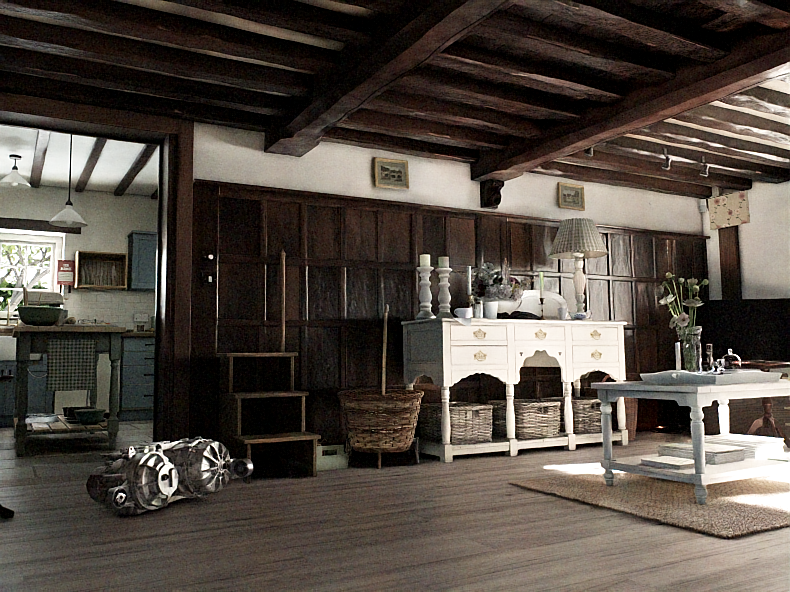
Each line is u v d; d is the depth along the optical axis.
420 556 2.234
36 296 5.833
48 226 7.575
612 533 2.494
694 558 2.178
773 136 4.615
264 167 4.412
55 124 3.923
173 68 3.415
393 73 3.218
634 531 2.519
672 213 6.248
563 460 4.238
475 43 3.384
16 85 3.664
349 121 4.233
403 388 4.721
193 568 2.133
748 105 4.026
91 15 2.904
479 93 3.837
